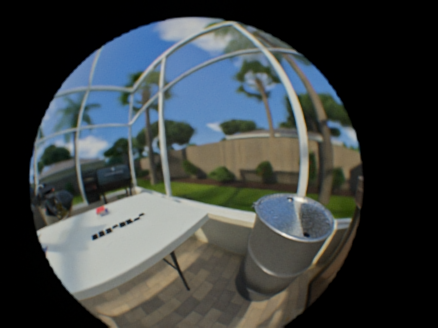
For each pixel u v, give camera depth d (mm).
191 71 683
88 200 985
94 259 133
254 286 304
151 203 585
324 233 119
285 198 479
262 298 256
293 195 460
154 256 217
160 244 257
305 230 195
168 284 561
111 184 1313
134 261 180
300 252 157
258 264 304
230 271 661
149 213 457
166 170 1317
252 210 1667
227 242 931
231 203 2084
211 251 955
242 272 450
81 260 98
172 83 881
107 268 127
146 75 1206
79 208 1080
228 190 2959
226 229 905
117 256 180
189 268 751
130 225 347
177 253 954
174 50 641
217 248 988
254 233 400
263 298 253
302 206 339
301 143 394
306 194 1698
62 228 162
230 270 672
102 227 300
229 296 410
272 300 224
